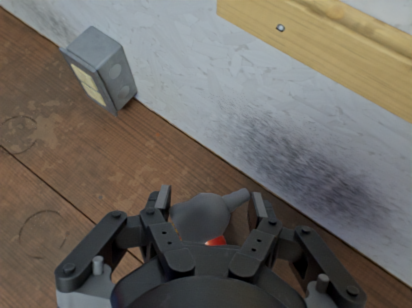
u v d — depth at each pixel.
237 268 0.144
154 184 0.496
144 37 0.373
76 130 0.532
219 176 0.500
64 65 0.579
